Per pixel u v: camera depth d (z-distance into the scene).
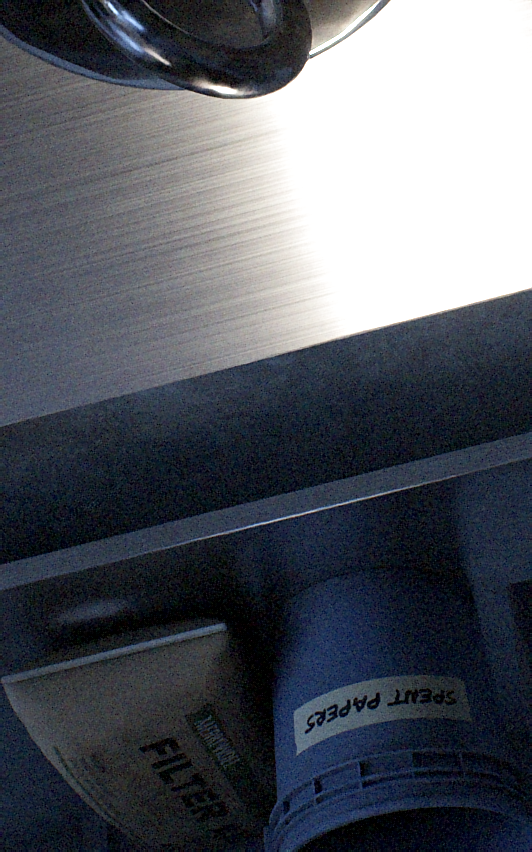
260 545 1.664
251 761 1.761
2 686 1.801
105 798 1.746
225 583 1.708
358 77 0.339
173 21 0.298
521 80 0.346
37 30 0.296
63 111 0.335
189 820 1.812
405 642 1.666
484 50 0.339
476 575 1.765
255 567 1.693
